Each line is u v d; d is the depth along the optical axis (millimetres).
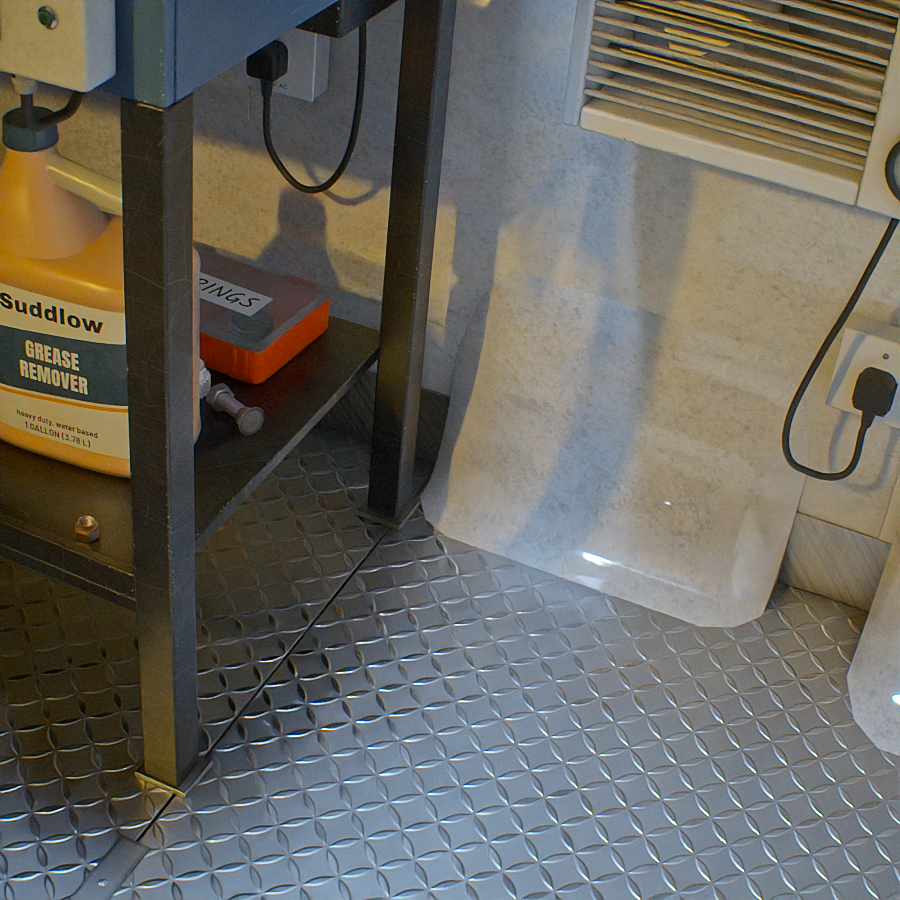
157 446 1131
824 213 1407
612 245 1516
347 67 1537
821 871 1326
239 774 1365
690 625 1568
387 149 1567
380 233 1622
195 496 1346
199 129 1650
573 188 1502
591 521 1631
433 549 1630
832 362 1480
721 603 1585
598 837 1341
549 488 1643
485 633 1535
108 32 948
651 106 1249
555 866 1312
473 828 1339
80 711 1406
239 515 1647
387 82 1527
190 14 961
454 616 1551
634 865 1319
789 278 1455
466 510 1665
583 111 1273
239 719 1417
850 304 1363
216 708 1425
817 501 1566
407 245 1473
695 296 1507
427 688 1469
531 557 1628
